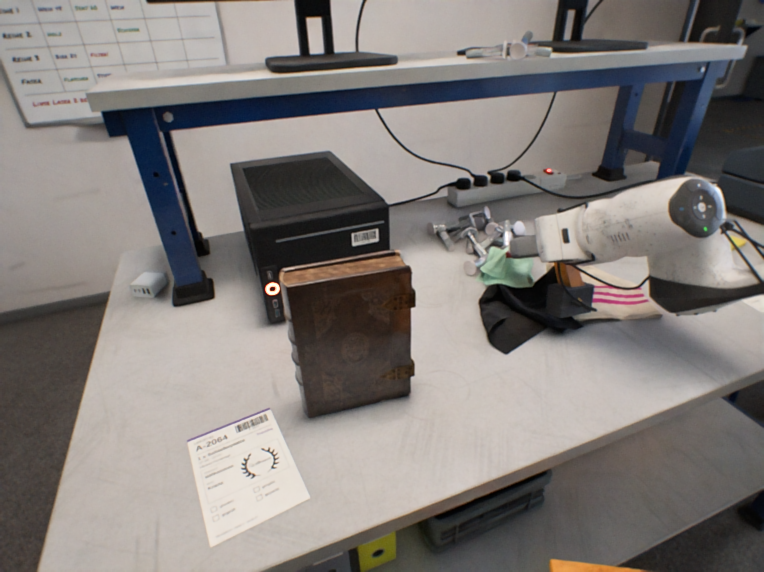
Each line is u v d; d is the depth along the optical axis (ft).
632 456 3.673
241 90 2.110
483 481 1.565
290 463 1.646
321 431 1.774
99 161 6.672
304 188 2.510
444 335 2.277
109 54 6.041
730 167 3.401
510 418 1.803
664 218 1.609
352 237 2.287
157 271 2.755
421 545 3.110
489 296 2.492
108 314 2.527
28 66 5.788
